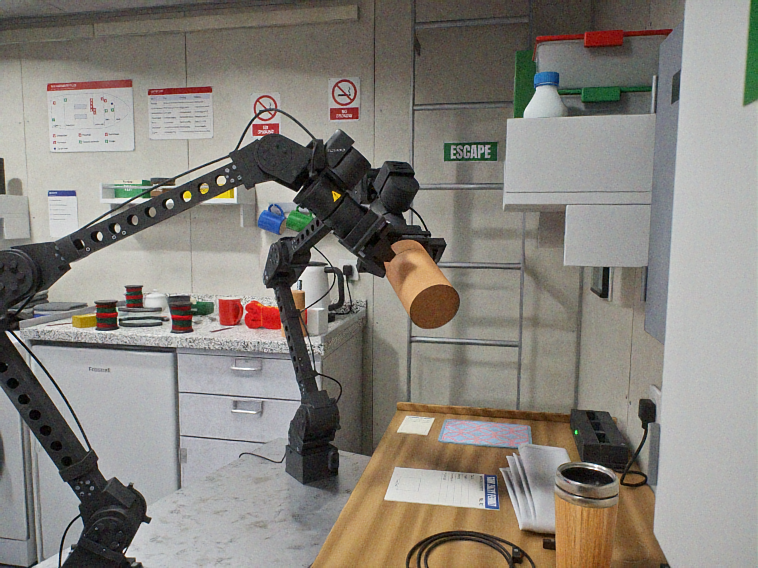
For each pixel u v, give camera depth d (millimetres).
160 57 2545
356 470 1442
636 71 1230
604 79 1242
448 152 2326
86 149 2662
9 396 836
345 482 1376
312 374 1402
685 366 426
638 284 1365
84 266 2731
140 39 2555
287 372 1932
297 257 1409
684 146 443
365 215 870
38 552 2219
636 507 1108
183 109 2543
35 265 811
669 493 456
